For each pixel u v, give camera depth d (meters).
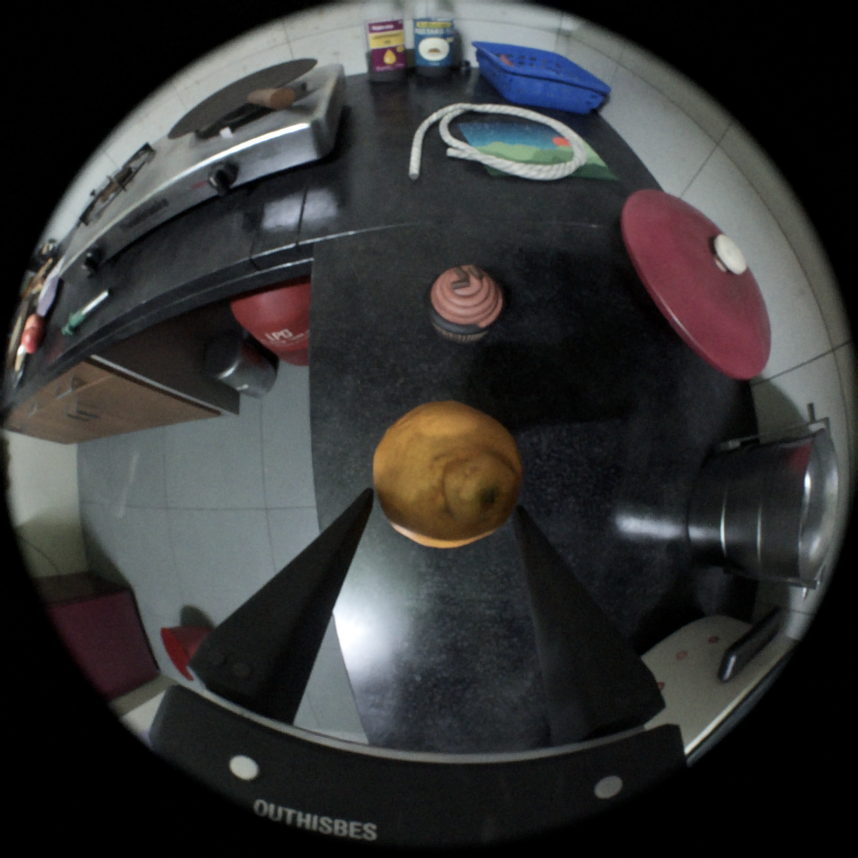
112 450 1.120
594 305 0.290
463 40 0.331
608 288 0.294
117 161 0.331
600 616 0.077
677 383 0.276
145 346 0.619
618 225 0.311
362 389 0.277
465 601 0.246
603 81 0.299
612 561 0.248
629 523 0.254
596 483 0.261
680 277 0.184
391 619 0.244
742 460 0.198
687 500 0.255
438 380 0.278
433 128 0.347
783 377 0.212
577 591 0.090
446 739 0.217
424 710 0.225
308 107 0.250
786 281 0.169
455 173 0.324
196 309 0.858
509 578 0.249
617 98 0.302
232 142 0.243
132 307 0.306
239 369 0.917
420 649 0.238
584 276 0.296
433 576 0.250
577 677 0.058
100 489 1.084
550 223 0.309
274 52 0.275
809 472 0.149
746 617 0.220
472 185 0.319
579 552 0.251
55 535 0.781
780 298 0.189
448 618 0.244
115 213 0.242
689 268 0.182
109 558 1.018
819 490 0.131
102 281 0.324
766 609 0.196
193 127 0.207
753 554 0.152
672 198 0.208
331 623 1.004
